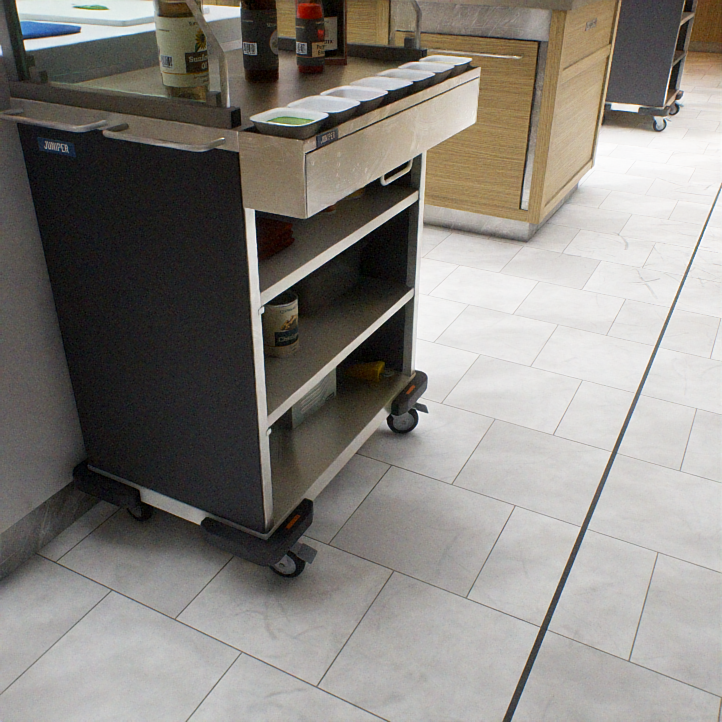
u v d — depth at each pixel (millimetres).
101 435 1469
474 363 2212
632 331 2392
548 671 1309
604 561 1535
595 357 2249
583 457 1830
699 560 1539
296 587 1468
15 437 1417
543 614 1416
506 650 1346
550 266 2834
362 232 1425
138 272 1219
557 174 3064
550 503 1685
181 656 1329
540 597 1452
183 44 1085
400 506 1672
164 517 1635
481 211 3021
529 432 1917
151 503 1491
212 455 1337
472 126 2874
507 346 2302
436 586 1473
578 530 1612
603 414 1990
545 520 1638
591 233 3135
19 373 1389
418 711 1241
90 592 1453
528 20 2637
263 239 1254
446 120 1379
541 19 2616
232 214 1077
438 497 1700
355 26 2939
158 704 1248
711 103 5381
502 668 1314
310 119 1049
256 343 1181
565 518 1644
